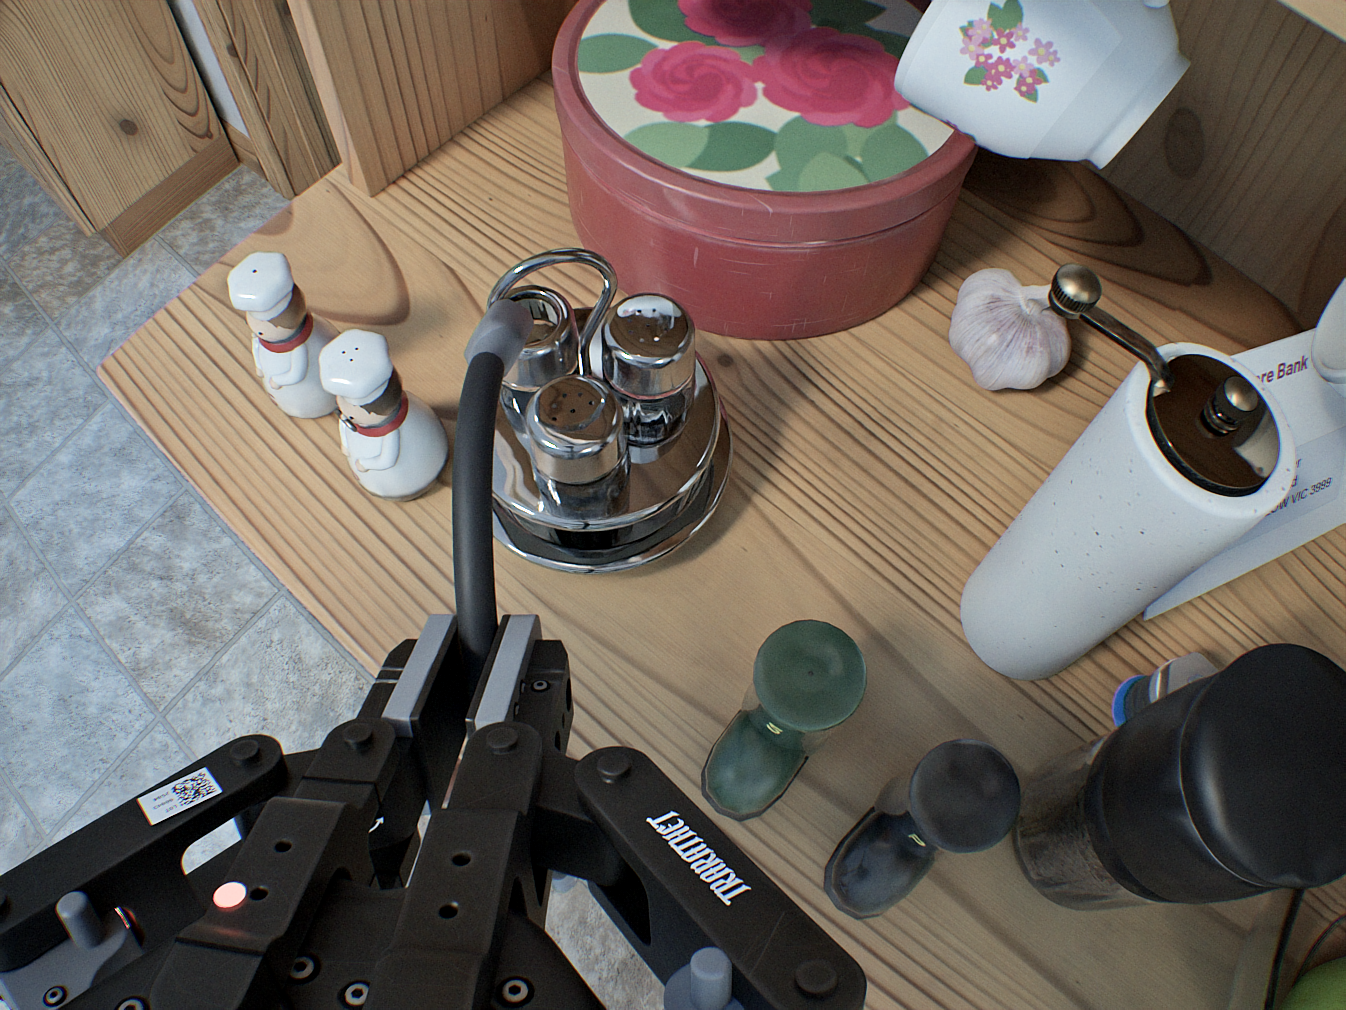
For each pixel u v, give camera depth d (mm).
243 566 1283
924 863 303
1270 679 202
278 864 113
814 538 377
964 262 441
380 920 112
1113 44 208
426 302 427
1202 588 364
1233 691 201
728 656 355
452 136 474
